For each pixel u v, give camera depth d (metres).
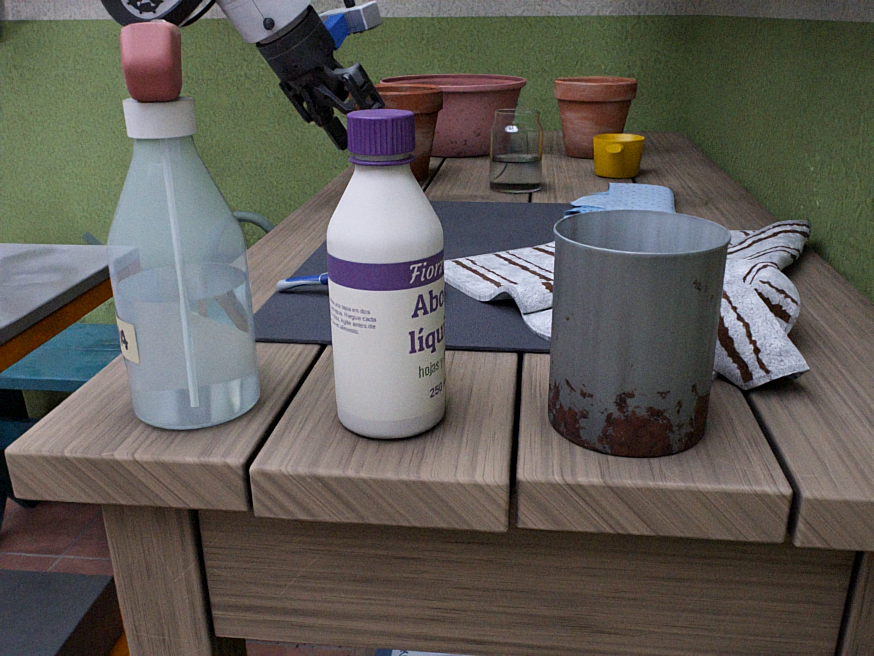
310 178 1.610
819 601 0.446
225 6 0.824
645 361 0.392
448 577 0.467
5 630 1.059
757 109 1.024
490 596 0.469
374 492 0.404
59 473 0.427
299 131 1.578
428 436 0.435
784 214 0.899
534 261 0.706
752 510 0.389
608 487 0.393
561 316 0.414
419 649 0.489
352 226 0.392
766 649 0.461
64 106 1.611
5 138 1.649
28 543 1.756
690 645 0.466
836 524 0.384
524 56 1.482
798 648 0.459
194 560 0.477
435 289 0.411
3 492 1.769
